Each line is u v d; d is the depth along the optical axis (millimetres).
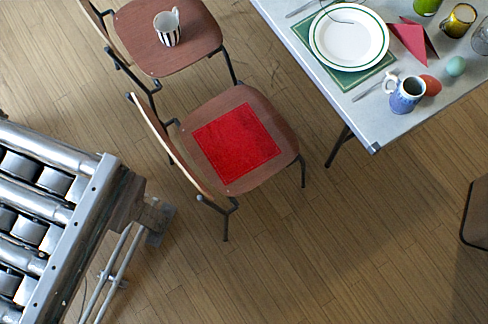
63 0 2535
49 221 1421
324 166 2240
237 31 2467
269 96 2353
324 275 2087
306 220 2162
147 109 1551
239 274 2091
